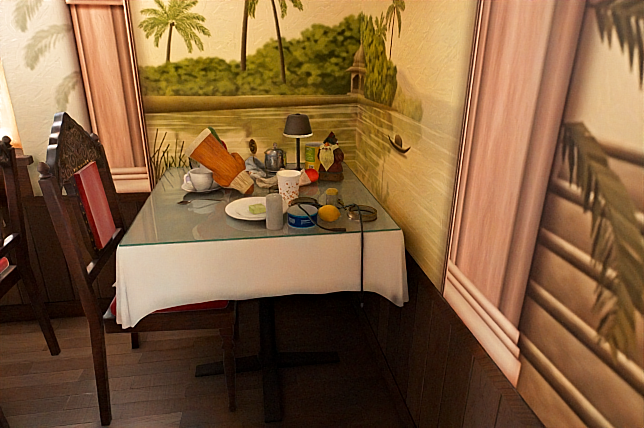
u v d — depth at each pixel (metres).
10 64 1.643
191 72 1.753
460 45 0.969
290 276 1.182
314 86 1.850
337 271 1.197
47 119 1.732
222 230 1.186
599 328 0.613
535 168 0.734
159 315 1.353
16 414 1.513
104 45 1.670
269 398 1.556
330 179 1.599
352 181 1.621
